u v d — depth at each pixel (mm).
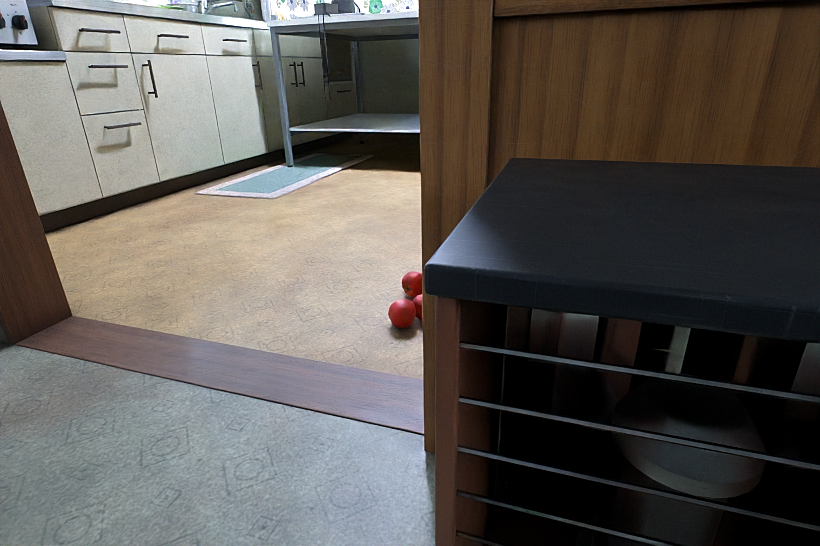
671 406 311
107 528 602
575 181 353
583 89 466
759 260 204
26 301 1040
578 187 335
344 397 829
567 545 441
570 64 462
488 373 345
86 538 589
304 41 3175
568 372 447
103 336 1046
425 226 565
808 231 237
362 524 599
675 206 285
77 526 605
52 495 651
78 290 1285
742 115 433
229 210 2007
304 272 1362
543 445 473
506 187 341
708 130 446
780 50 407
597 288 189
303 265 1411
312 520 606
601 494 492
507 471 438
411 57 4044
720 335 408
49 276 1081
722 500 318
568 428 476
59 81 1714
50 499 645
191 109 2314
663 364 441
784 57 408
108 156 1927
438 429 248
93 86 1836
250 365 927
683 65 433
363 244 1570
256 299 1206
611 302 189
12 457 719
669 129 456
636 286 185
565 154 494
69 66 1742
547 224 258
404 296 1201
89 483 669
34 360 968
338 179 2532
